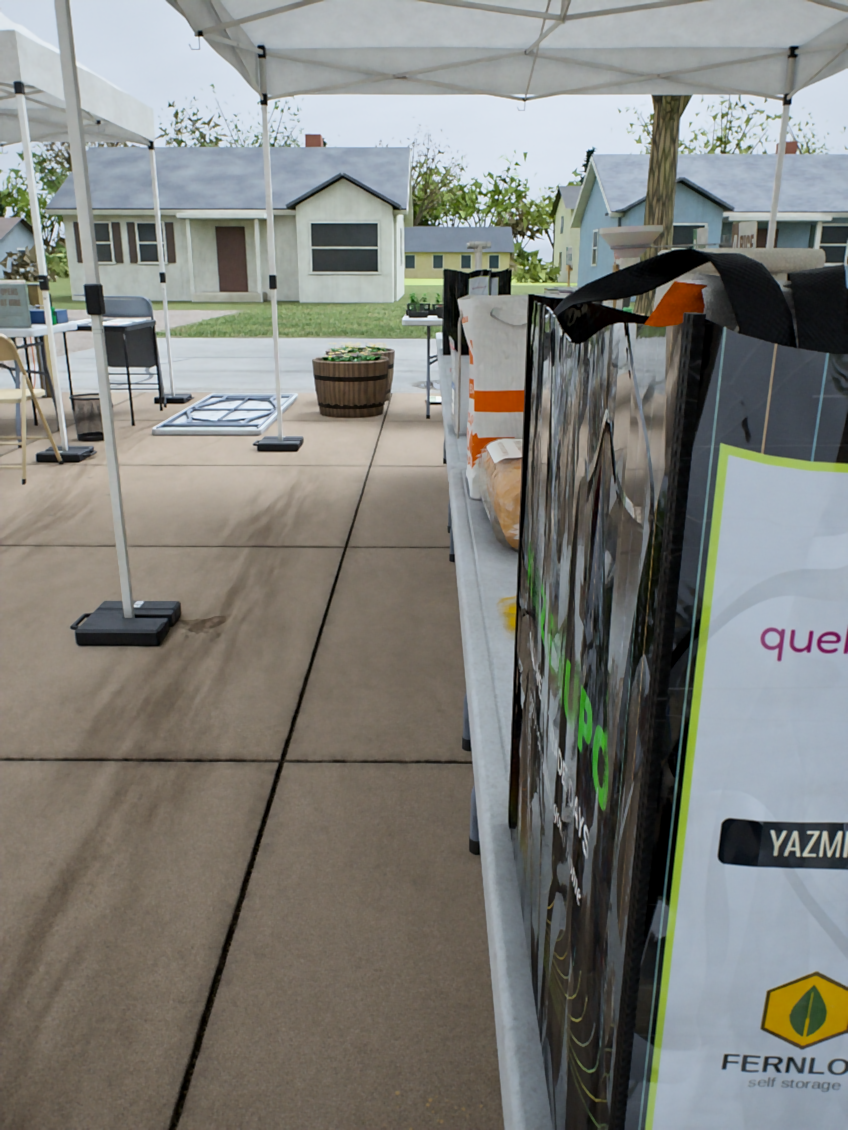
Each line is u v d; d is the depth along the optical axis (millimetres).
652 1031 255
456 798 1942
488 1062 1297
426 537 3813
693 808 231
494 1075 1277
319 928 1560
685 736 225
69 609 3007
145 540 3765
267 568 3419
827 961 245
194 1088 1256
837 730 224
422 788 1979
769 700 221
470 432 1494
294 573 3363
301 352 12016
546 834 416
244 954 1500
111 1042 1330
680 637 216
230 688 2446
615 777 267
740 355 195
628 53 4992
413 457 5412
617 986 263
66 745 2154
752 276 373
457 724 2256
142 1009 1389
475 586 1070
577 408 338
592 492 308
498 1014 481
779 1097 262
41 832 1823
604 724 286
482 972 1463
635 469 244
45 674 2528
